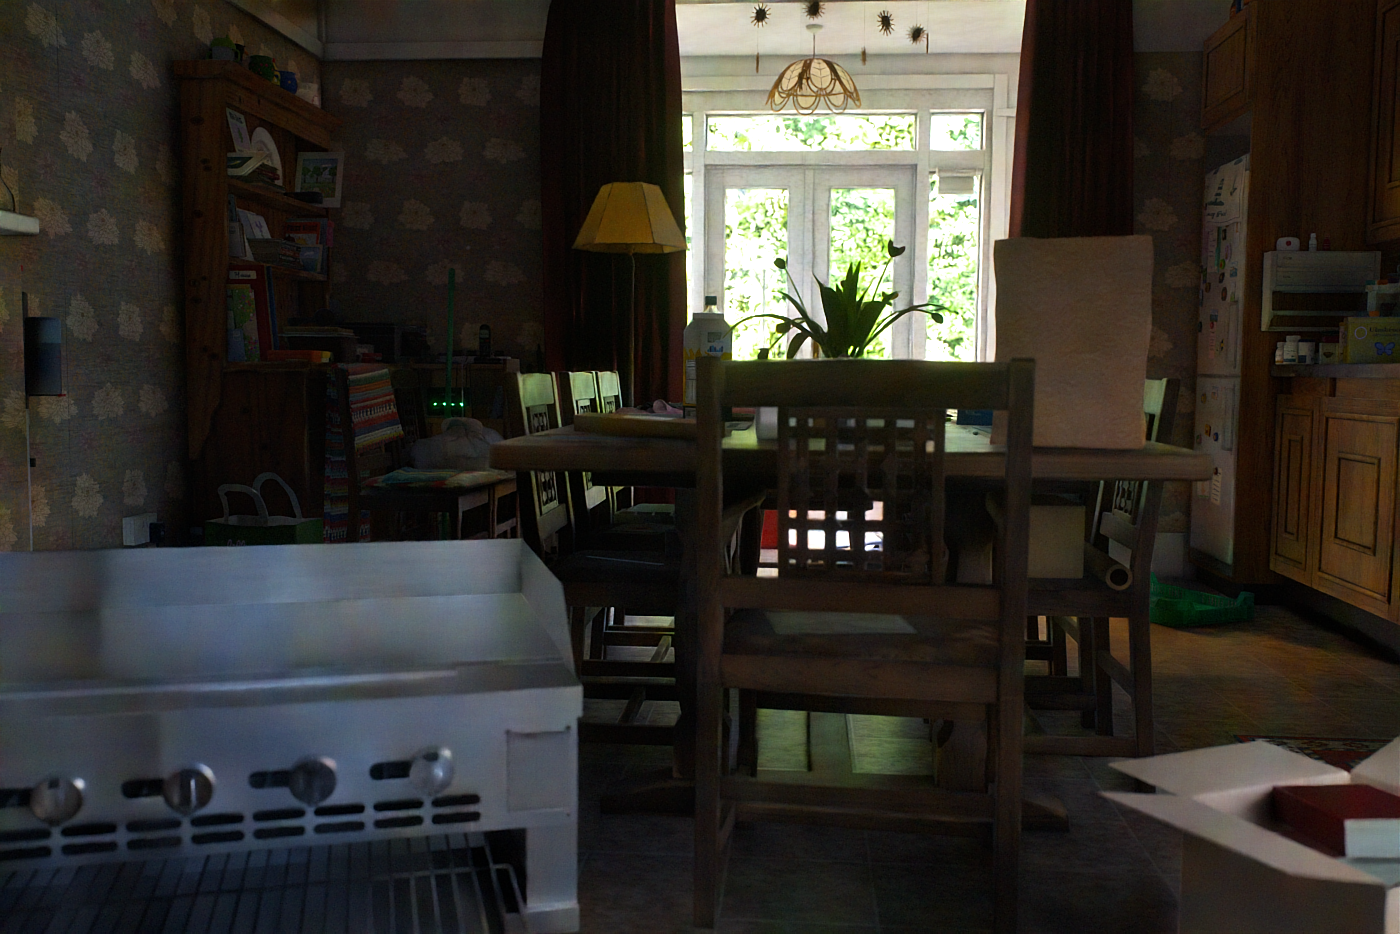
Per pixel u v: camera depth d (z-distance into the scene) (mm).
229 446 4311
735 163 6723
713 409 1894
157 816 1576
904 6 5743
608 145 5291
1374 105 4562
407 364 5386
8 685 1615
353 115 5482
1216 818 1550
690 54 6657
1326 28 4578
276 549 2181
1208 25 5161
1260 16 4594
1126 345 2083
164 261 4171
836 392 1858
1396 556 3728
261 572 2177
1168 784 1715
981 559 2368
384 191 5497
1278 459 4648
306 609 2127
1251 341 4687
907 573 1894
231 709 1547
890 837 2359
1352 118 4595
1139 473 2017
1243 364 4696
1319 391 4406
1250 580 4756
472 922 1656
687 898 2079
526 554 2219
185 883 1772
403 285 5523
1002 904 1883
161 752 1571
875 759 2831
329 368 4298
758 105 6689
